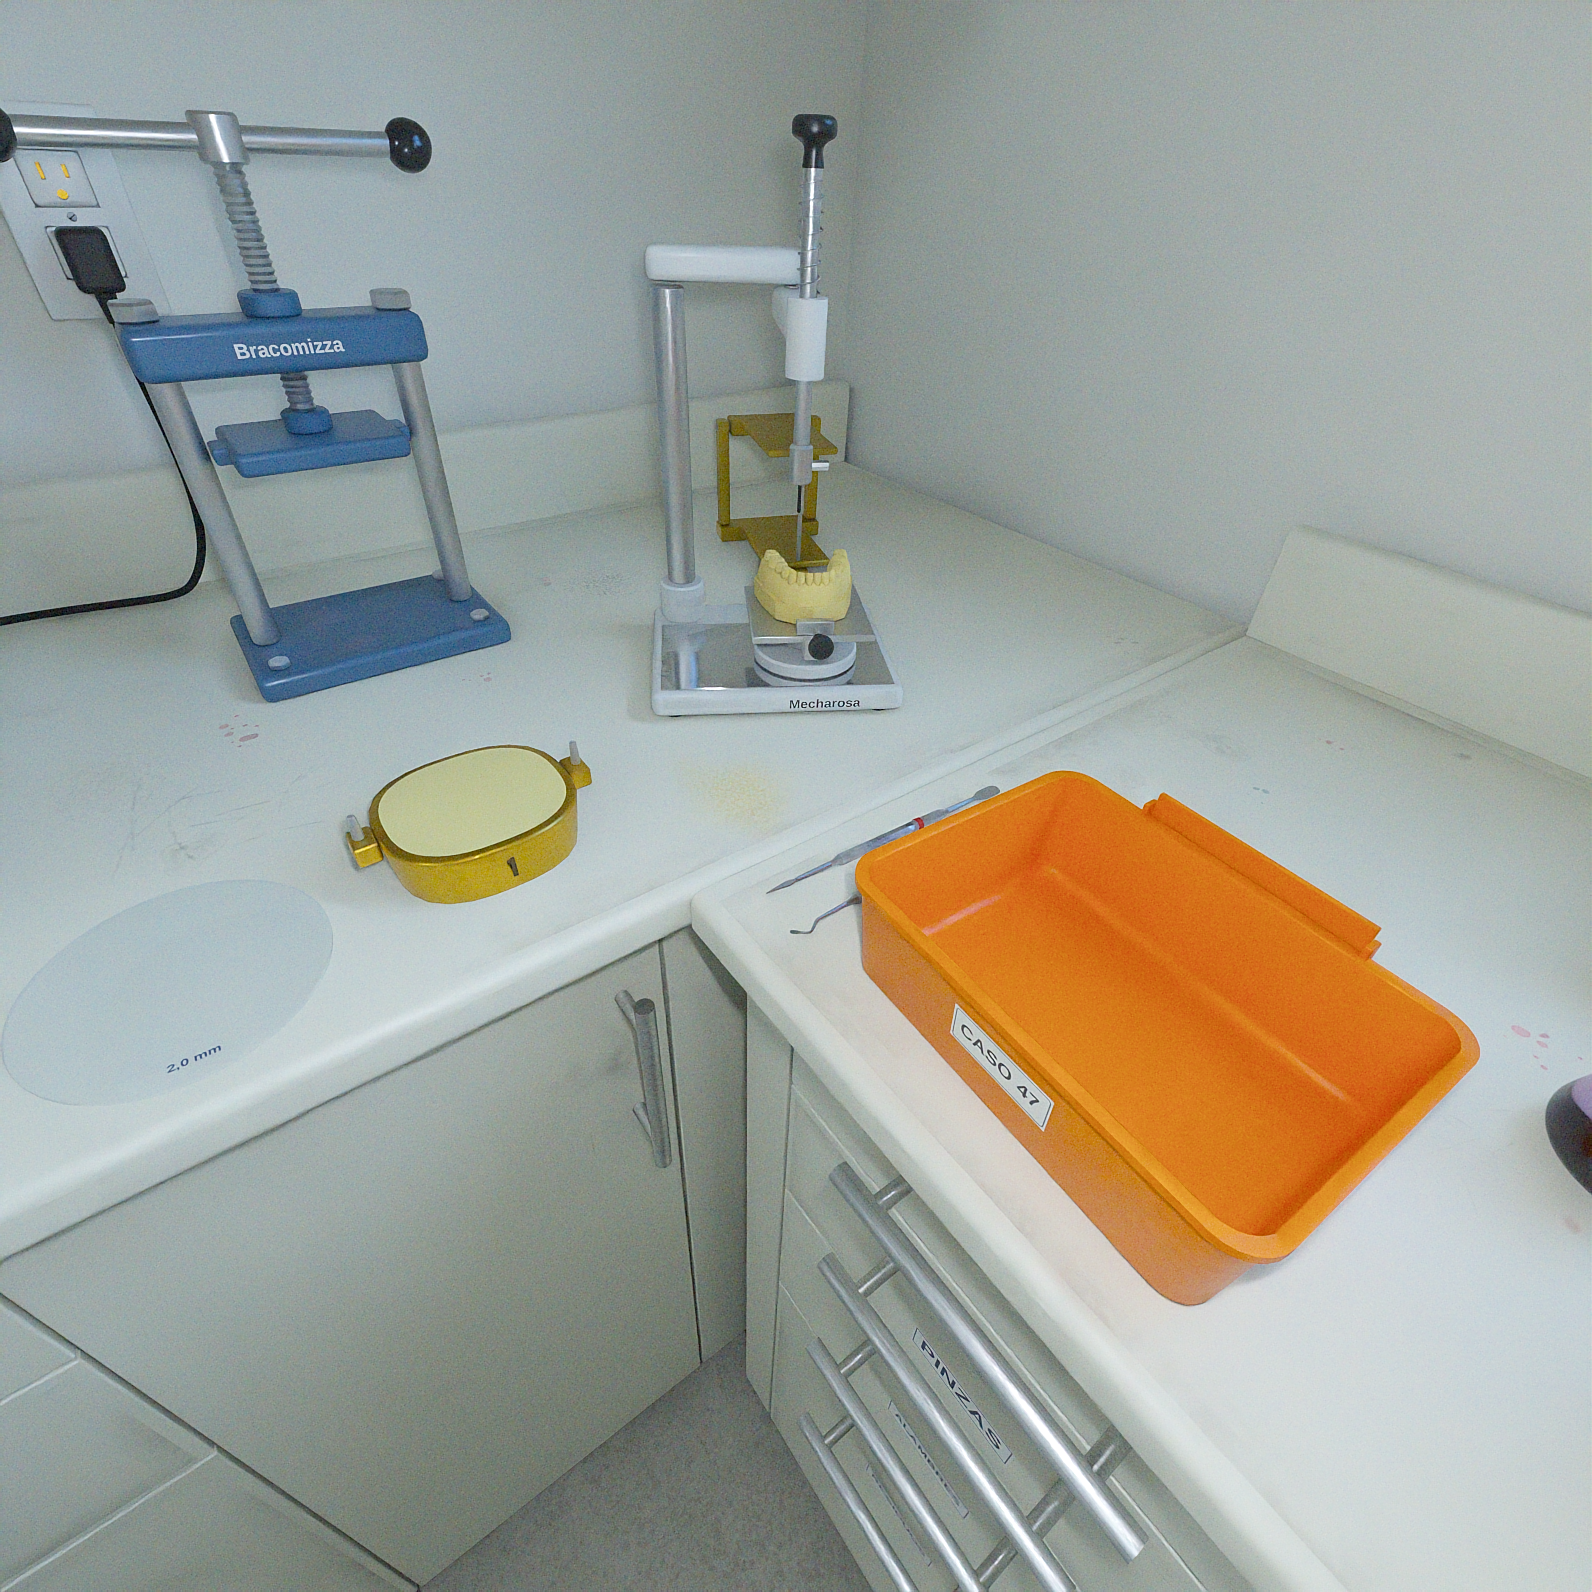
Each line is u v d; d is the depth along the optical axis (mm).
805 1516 877
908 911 384
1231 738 549
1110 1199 273
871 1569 769
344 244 649
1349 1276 282
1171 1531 325
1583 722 519
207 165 582
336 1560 651
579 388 815
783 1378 784
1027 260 748
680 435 529
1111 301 699
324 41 584
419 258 683
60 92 526
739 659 563
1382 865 453
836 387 955
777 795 483
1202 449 682
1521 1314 275
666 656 563
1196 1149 314
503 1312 602
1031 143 707
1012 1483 435
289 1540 590
